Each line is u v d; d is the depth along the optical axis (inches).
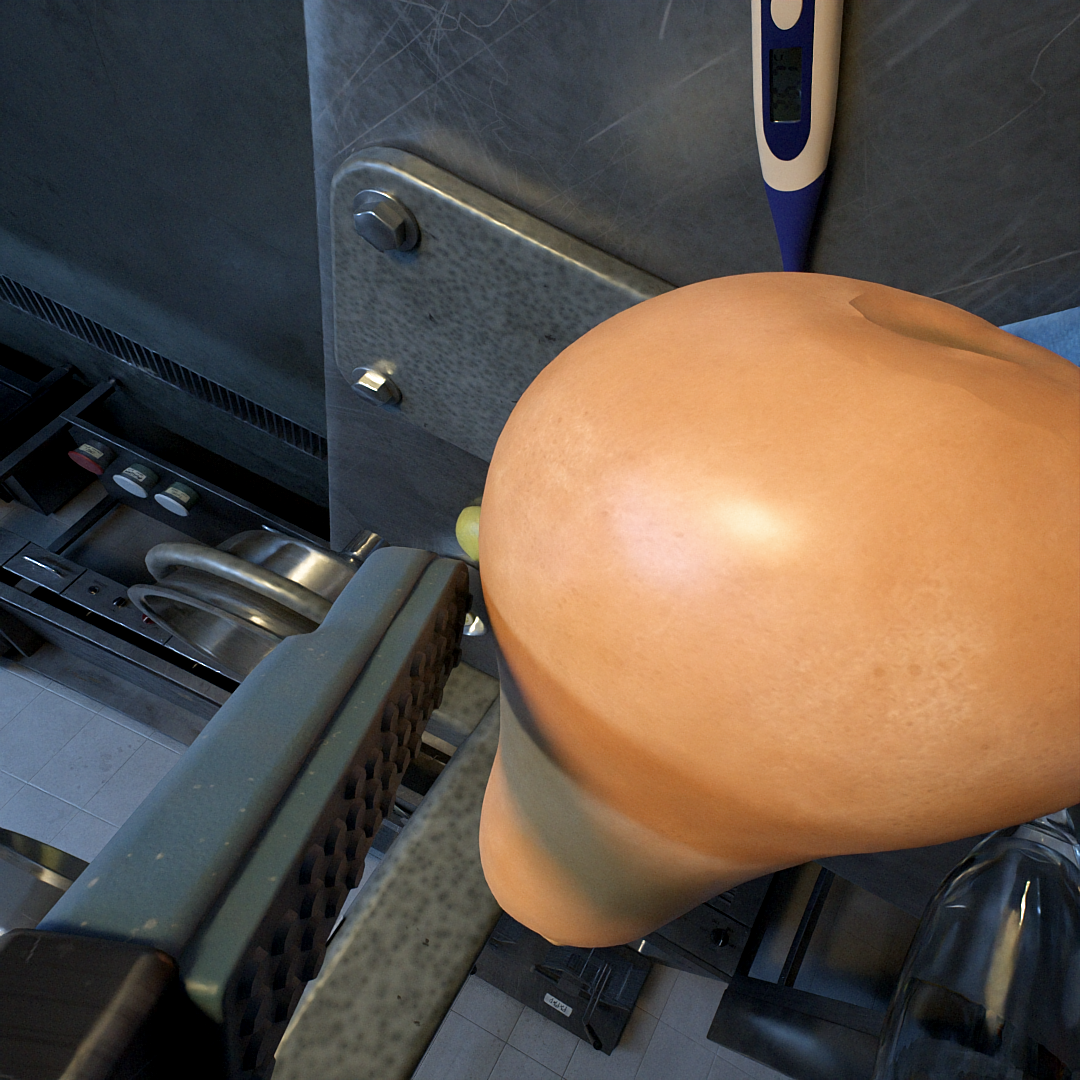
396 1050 10.29
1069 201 9.51
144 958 2.10
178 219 80.06
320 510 127.28
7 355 130.11
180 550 11.39
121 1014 2.00
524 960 118.74
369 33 11.58
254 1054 2.38
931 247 10.49
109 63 67.64
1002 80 8.89
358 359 17.20
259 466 123.11
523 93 11.20
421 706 3.66
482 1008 120.16
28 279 105.03
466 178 12.73
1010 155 9.37
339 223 14.00
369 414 20.12
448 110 11.93
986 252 10.28
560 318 13.43
